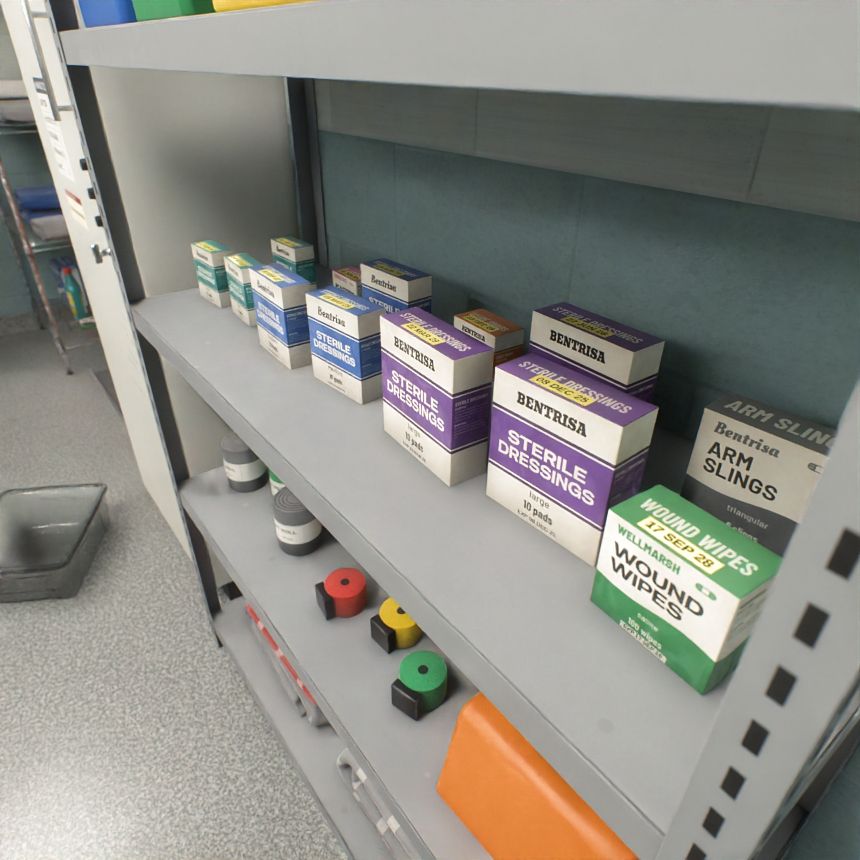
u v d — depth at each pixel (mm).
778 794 280
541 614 506
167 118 1142
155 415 1261
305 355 900
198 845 1216
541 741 440
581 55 244
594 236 764
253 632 1541
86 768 1347
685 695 443
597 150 722
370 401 815
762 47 193
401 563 557
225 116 1201
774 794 282
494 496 633
